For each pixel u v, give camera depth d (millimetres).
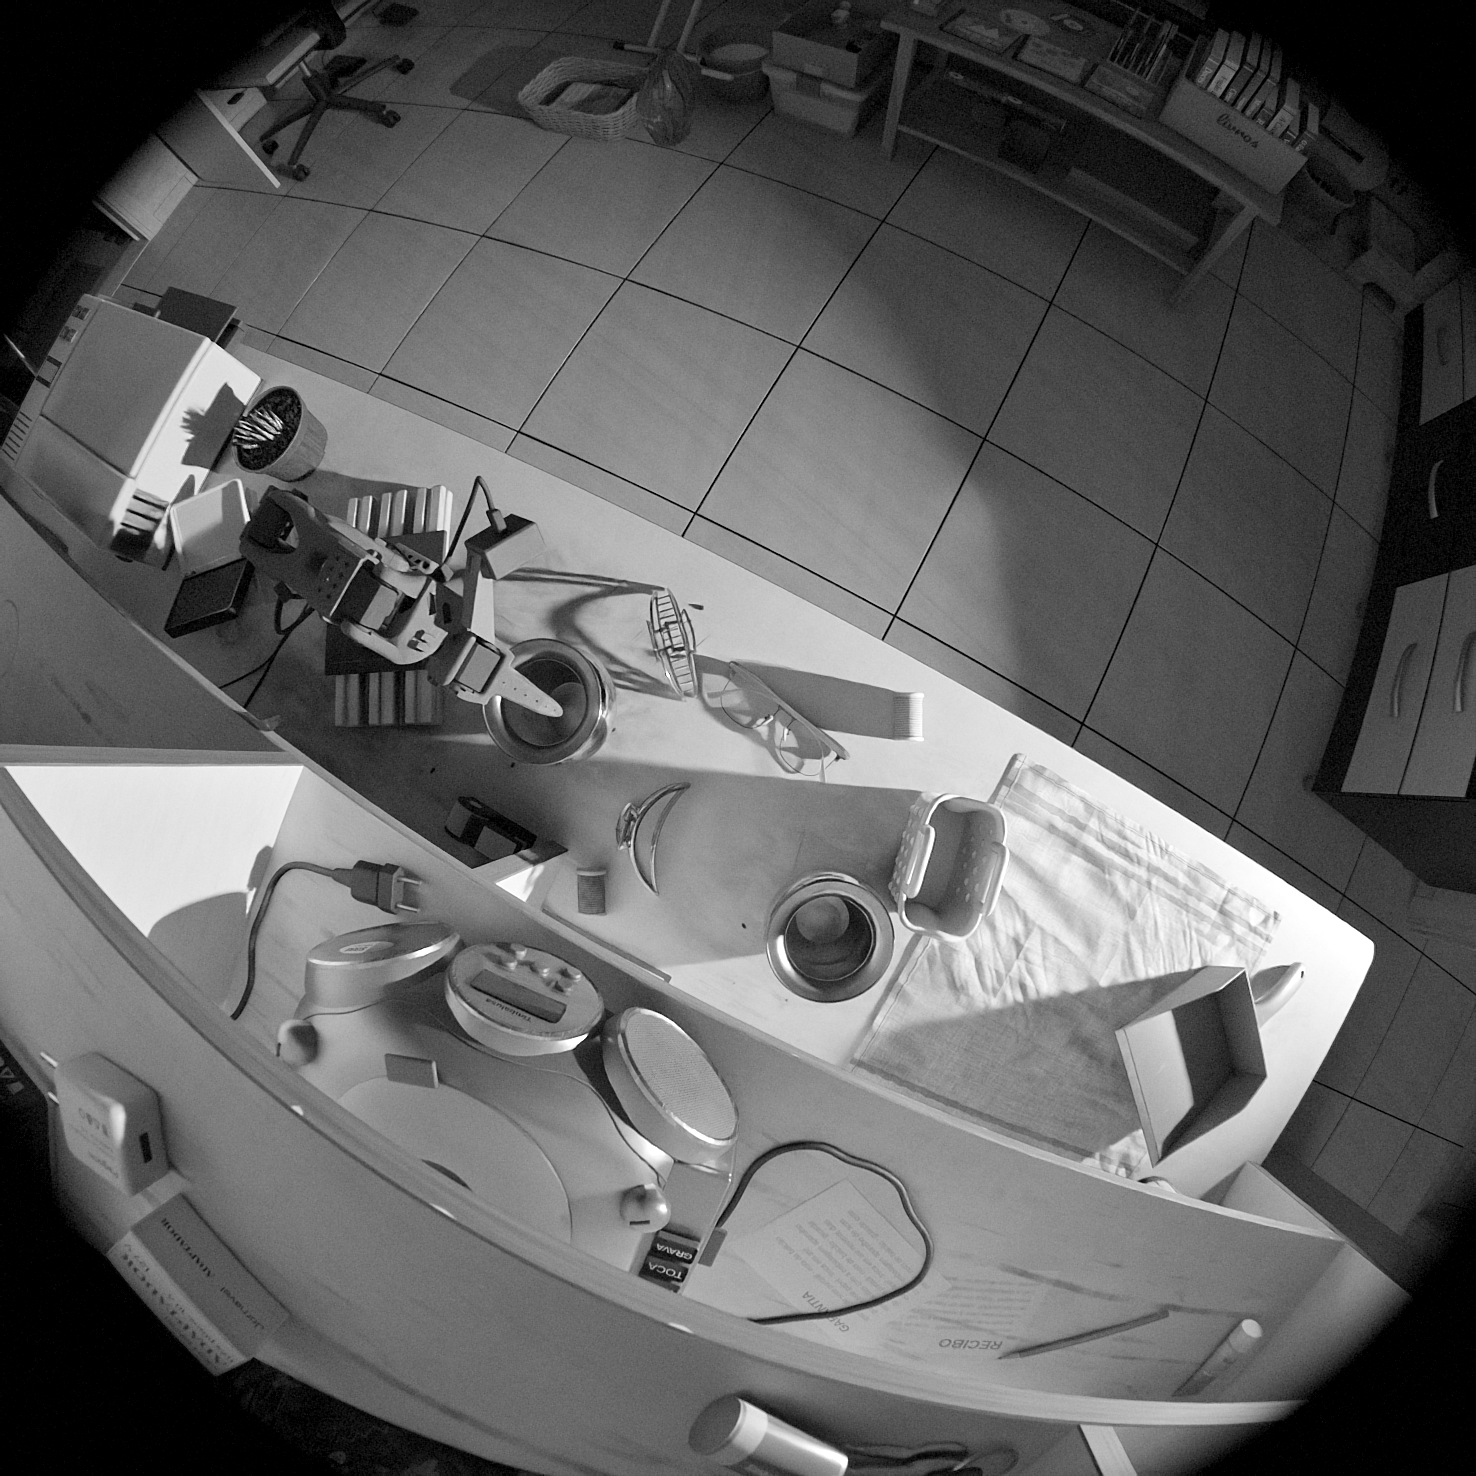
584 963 479
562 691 714
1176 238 1309
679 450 1465
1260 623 1445
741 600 717
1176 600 1448
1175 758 1437
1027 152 1275
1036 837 706
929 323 1472
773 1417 166
